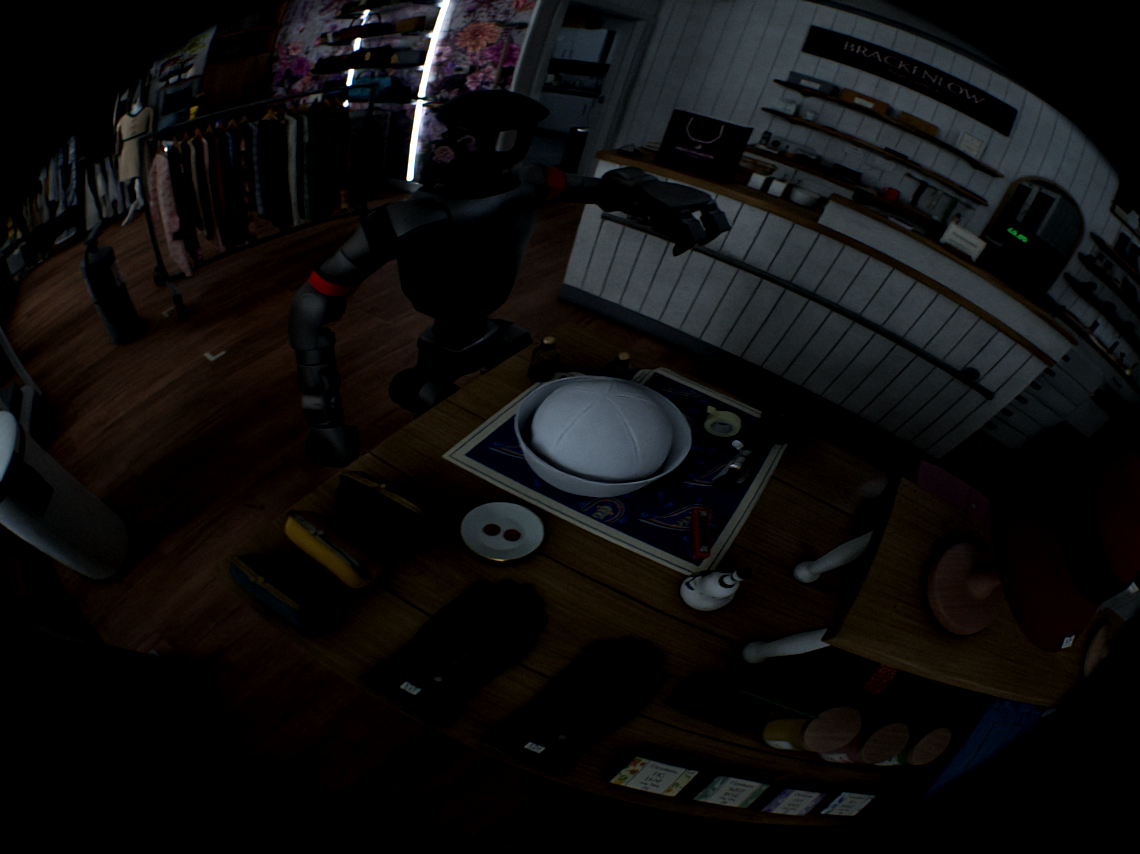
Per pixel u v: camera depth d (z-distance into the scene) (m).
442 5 1.610
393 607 0.516
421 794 0.712
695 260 1.805
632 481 0.664
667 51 2.414
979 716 0.334
